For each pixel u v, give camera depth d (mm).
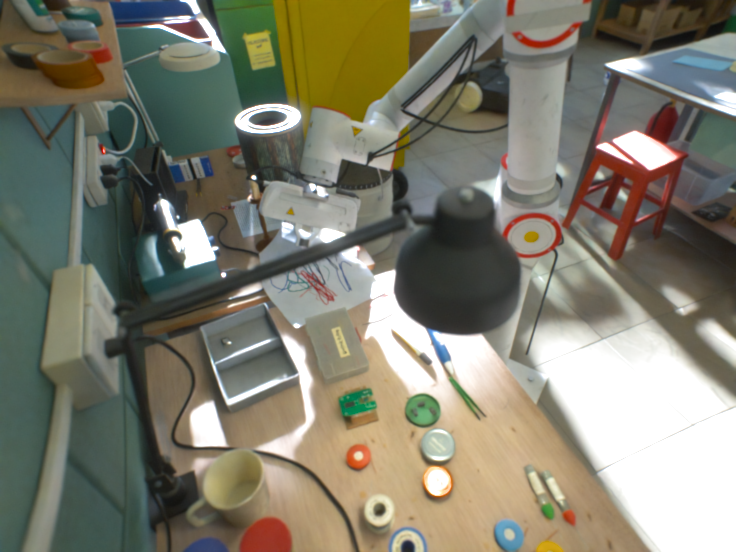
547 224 945
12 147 671
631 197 2067
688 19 4286
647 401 1677
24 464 460
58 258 679
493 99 3356
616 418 1628
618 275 2157
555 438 773
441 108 3514
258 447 764
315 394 835
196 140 1526
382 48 2095
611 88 2065
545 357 1818
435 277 483
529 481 722
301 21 2008
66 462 531
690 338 1886
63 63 683
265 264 473
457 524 678
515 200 933
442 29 3480
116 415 714
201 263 947
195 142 1529
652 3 4593
